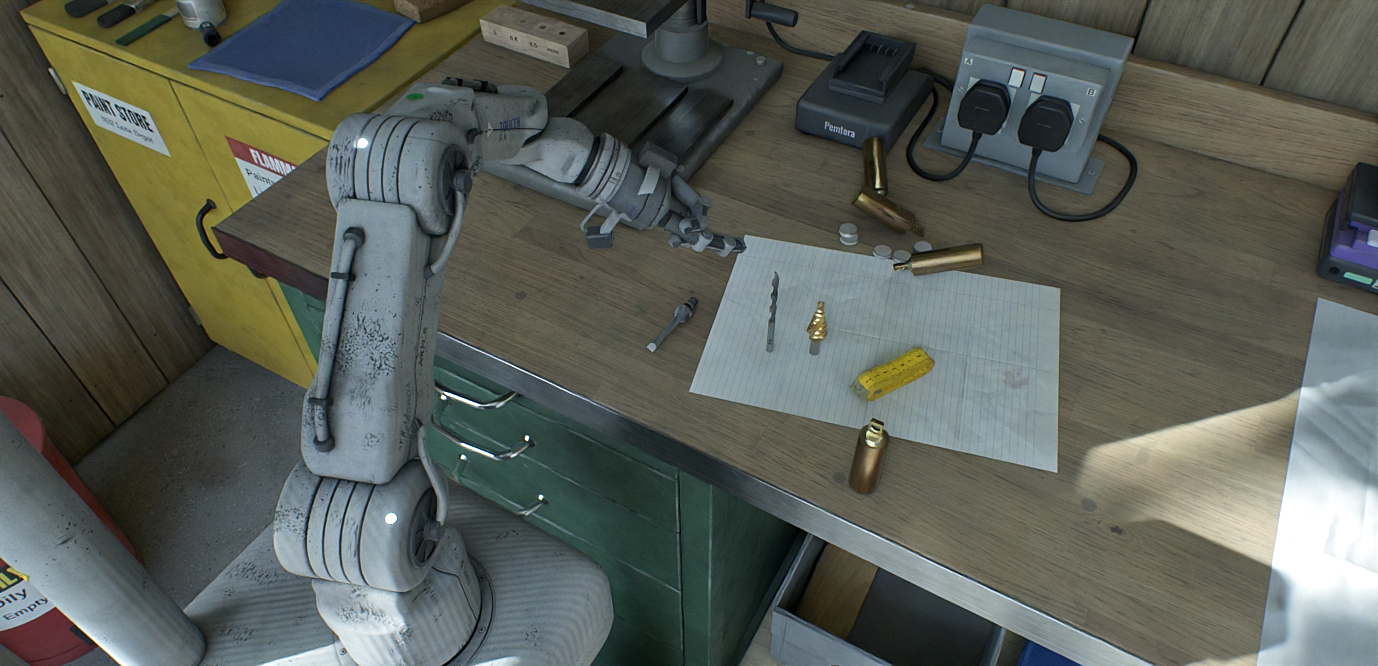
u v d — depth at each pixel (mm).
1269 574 744
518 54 1306
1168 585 740
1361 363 888
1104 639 712
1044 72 964
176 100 1427
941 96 1209
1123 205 1053
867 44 1172
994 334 924
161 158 1593
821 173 1108
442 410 1115
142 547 1806
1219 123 1082
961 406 864
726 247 858
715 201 1078
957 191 1078
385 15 1454
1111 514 785
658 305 964
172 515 1854
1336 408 853
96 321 1854
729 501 1098
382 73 1353
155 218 1786
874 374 862
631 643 1360
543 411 1016
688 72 1195
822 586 1508
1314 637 707
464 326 950
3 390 1737
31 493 529
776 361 906
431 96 637
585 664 804
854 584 1509
